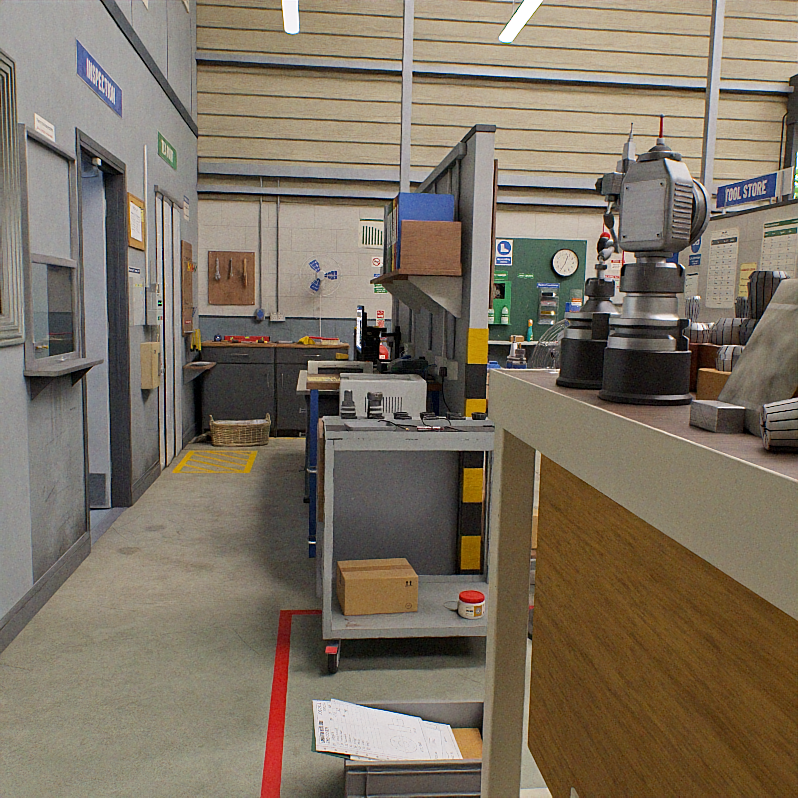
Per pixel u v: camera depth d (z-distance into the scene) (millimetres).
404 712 2153
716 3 6065
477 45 7719
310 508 3945
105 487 4773
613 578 631
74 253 3648
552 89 7838
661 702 543
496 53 7748
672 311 615
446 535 3459
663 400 604
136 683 2634
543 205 7982
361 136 7708
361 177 7659
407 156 5957
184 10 6728
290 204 7720
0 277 2879
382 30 7607
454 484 3434
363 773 1860
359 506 3401
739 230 5671
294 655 2870
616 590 625
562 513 760
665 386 606
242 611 3267
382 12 7567
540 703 826
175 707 2484
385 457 3386
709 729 478
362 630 2709
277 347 7546
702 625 487
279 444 7140
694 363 729
